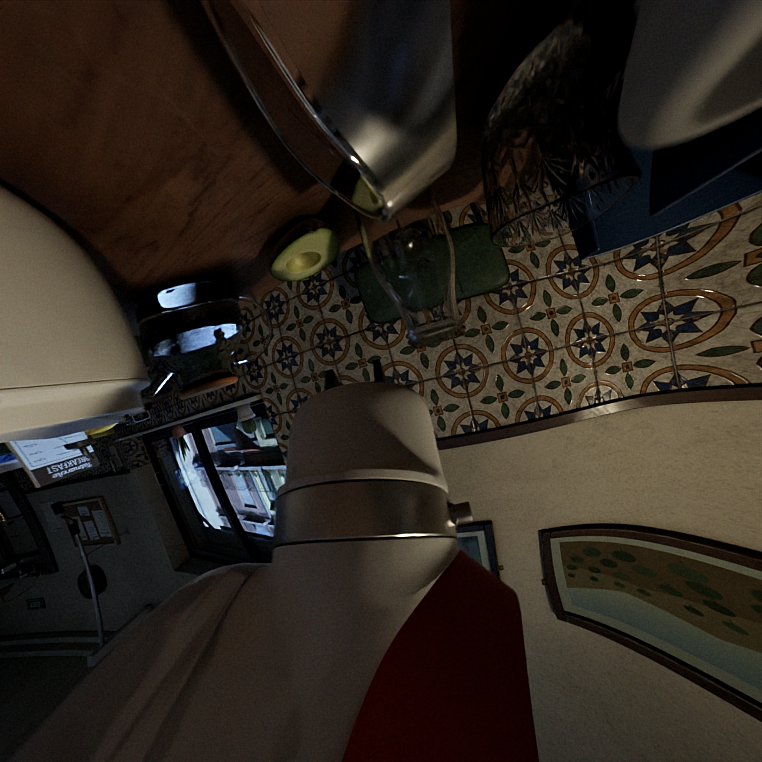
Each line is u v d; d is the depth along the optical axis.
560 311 0.677
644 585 0.712
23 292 0.109
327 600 0.064
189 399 1.356
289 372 1.035
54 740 0.062
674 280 0.566
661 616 0.717
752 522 0.622
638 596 0.724
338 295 0.905
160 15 0.094
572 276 0.643
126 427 1.813
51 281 0.116
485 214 0.694
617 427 0.665
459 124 0.148
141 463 1.959
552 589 0.801
